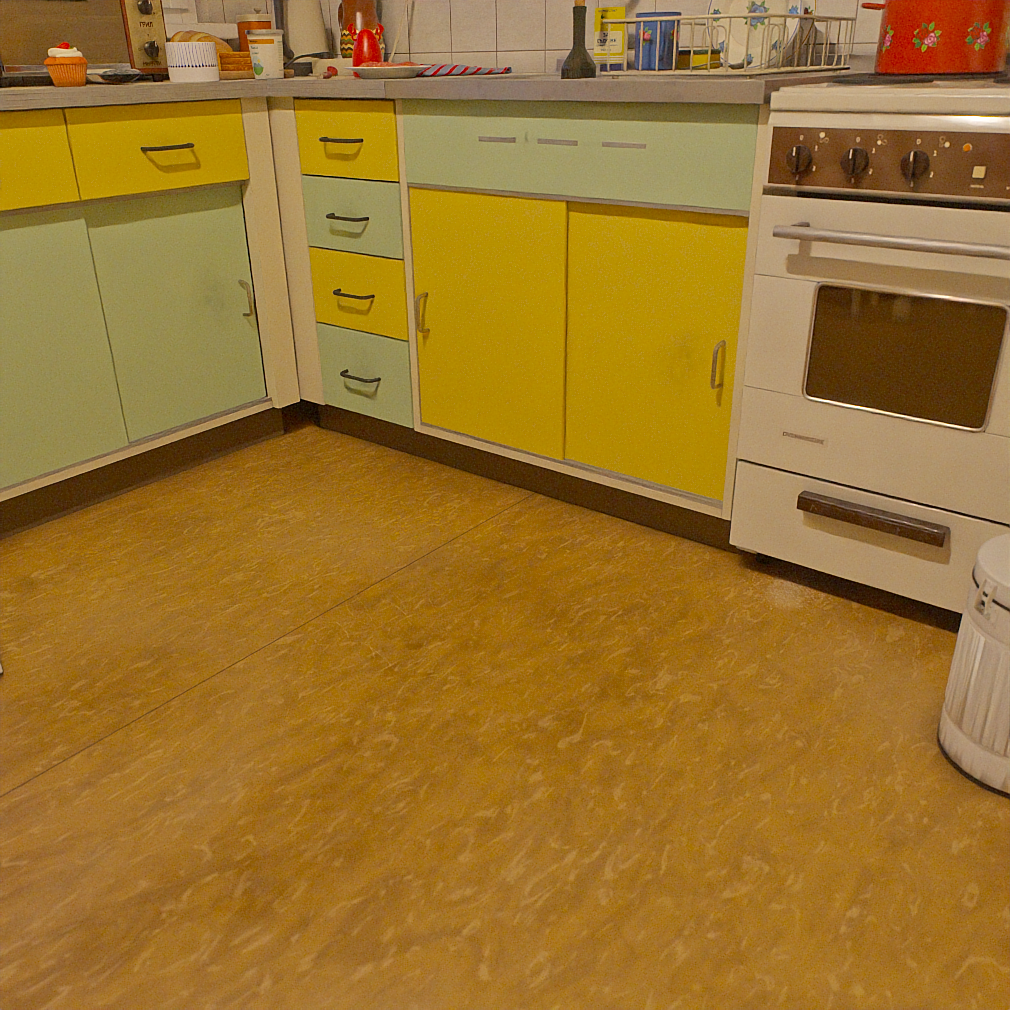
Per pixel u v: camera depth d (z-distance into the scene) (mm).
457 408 2116
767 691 1457
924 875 1128
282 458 2342
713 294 1653
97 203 1902
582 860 1158
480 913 1089
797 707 1420
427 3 2469
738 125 1503
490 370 2016
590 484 2026
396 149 1958
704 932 1060
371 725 1399
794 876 1130
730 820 1214
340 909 1097
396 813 1235
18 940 1066
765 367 1594
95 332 1972
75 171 1834
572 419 1943
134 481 2179
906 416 1474
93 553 1905
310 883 1133
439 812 1236
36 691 1489
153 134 1934
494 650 1570
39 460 1947
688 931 1062
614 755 1330
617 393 1851
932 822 1205
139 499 2137
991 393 1385
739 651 1555
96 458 2042
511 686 1479
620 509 1998
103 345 1994
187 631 1638
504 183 1820
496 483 2183
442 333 2066
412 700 1452
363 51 2134
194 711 1436
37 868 1161
